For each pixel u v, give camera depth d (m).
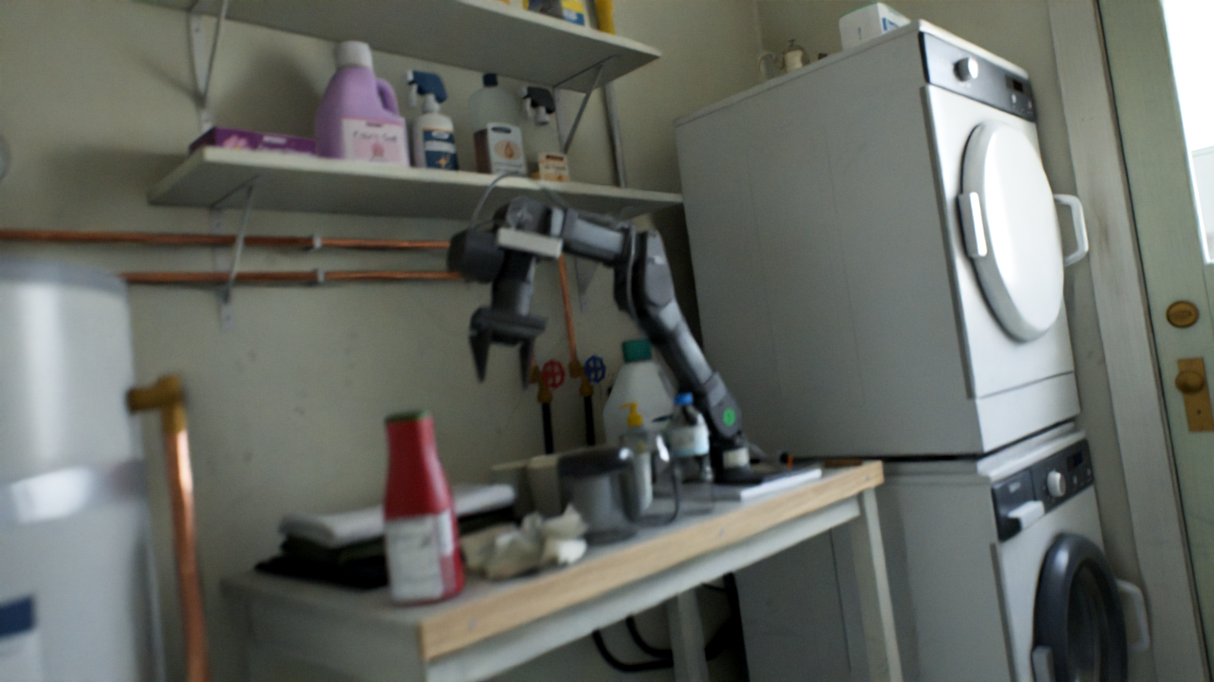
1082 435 1.933
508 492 1.212
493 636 0.922
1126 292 1.914
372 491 1.490
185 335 1.303
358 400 1.494
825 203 1.740
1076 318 2.009
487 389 1.696
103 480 0.787
